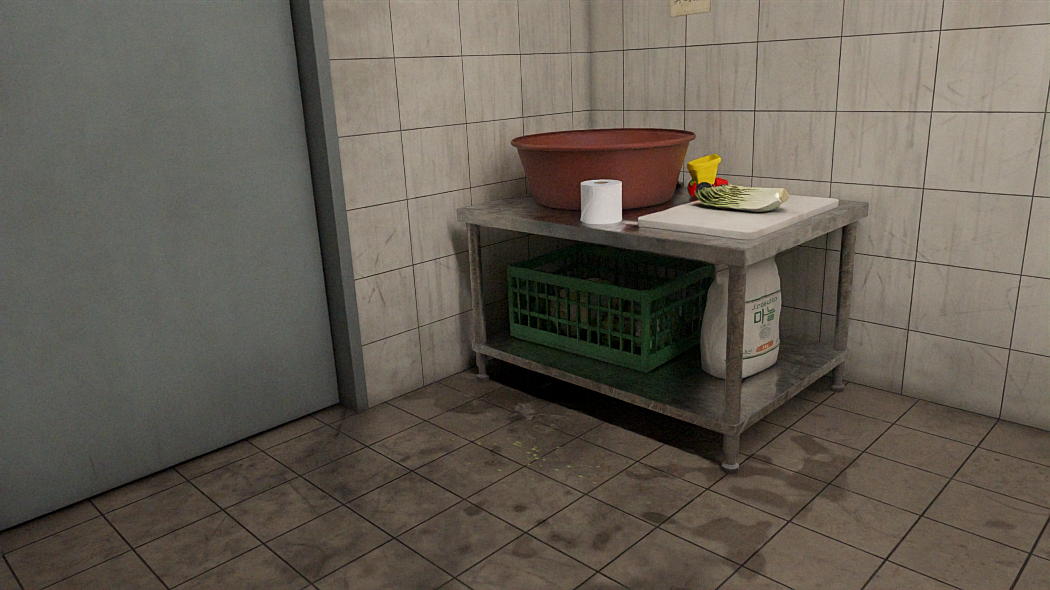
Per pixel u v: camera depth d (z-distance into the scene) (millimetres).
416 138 2217
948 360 2076
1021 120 1827
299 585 1487
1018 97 1820
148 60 1744
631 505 1704
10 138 1581
